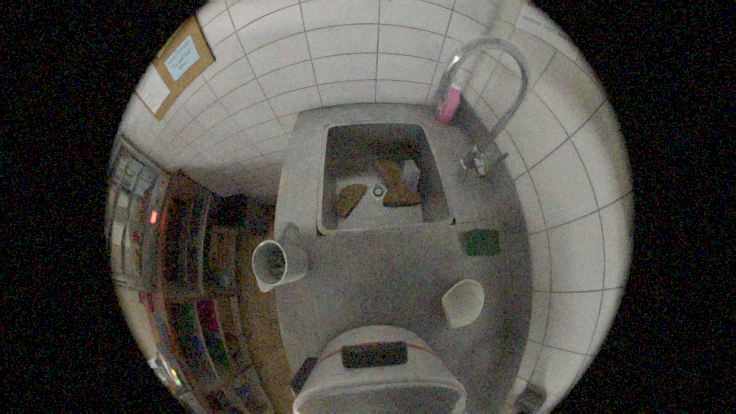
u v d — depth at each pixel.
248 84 0.267
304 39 0.196
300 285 0.291
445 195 0.361
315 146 0.399
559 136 0.104
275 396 0.621
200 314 0.556
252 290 1.045
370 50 0.265
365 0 0.103
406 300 0.287
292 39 0.184
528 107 0.158
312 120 0.436
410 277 0.302
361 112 0.446
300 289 0.289
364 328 0.233
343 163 0.588
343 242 0.322
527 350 0.131
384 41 0.236
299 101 0.410
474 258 0.312
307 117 0.442
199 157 0.450
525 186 0.239
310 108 0.452
